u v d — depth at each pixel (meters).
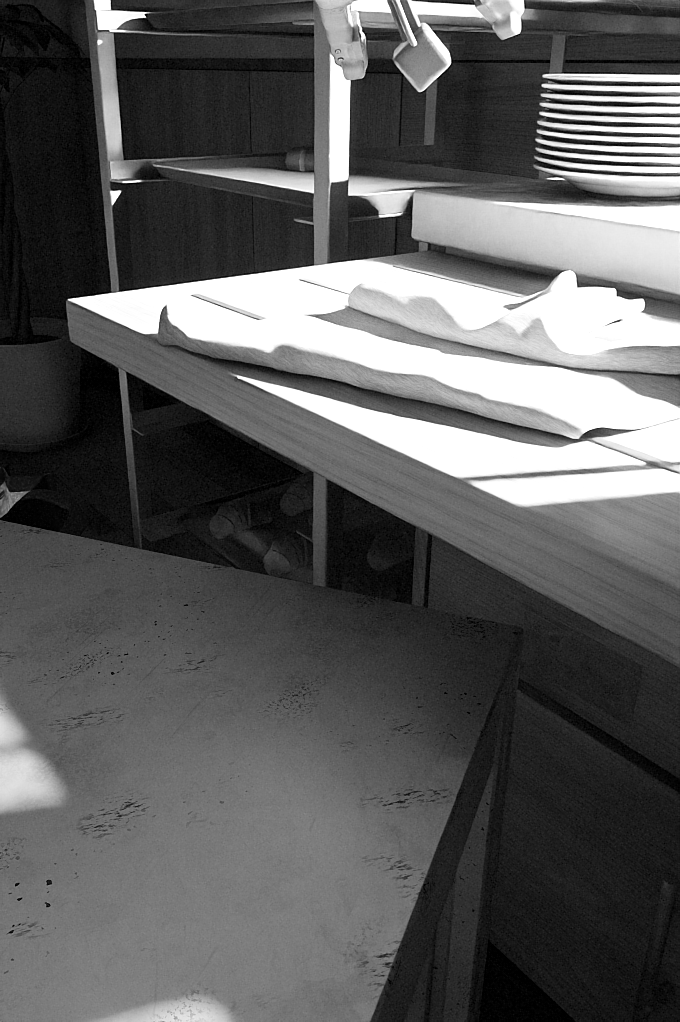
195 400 0.507
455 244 0.742
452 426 0.406
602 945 0.852
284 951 0.282
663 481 0.354
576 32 1.021
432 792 0.345
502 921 0.966
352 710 0.388
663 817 0.754
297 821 0.331
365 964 0.279
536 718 0.845
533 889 0.912
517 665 0.449
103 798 0.340
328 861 0.315
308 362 0.456
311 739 0.371
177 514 1.470
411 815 0.334
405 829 0.328
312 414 0.422
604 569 0.307
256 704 0.391
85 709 0.387
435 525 0.371
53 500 1.458
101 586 0.479
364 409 0.425
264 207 2.065
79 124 2.690
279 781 0.349
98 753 0.363
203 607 0.461
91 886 0.304
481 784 0.409
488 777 0.428
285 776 0.352
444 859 0.331
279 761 0.359
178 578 0.487
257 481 2.343
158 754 0.362
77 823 0.329
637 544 0.307
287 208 1.999
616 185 0.691
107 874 0.309
